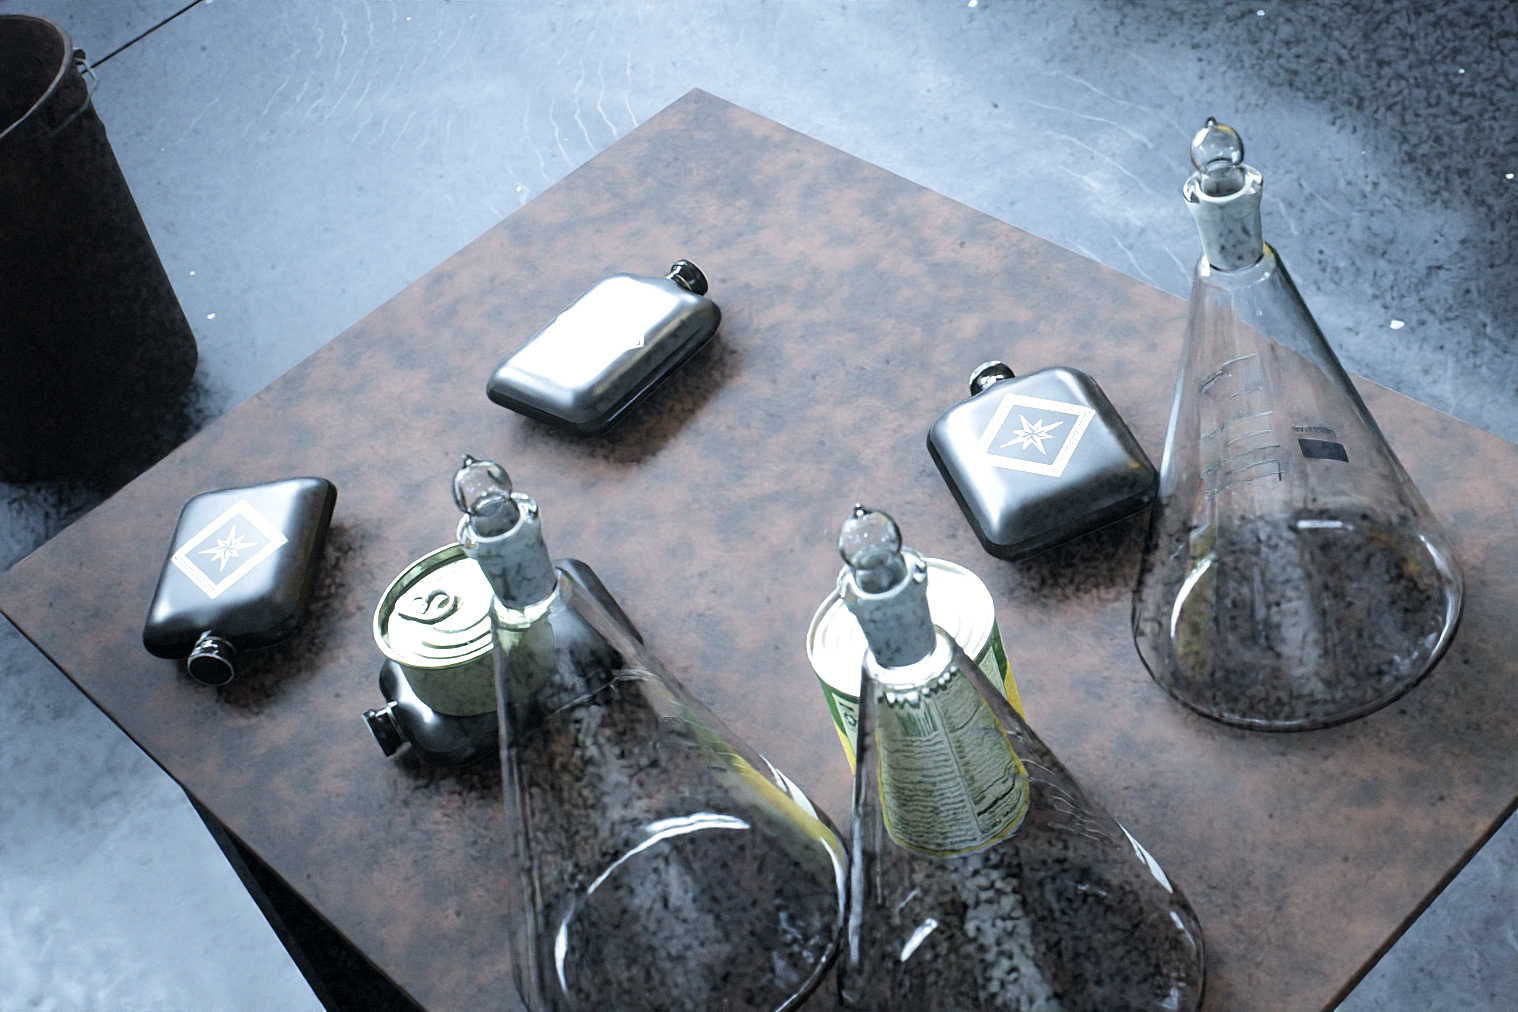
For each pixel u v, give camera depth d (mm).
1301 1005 935
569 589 882
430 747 1085
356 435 1304
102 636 1211
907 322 1301
